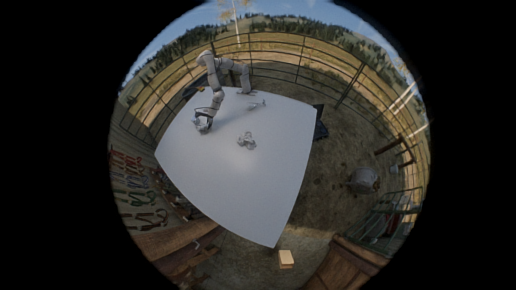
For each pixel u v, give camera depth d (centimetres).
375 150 161.2
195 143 69.9
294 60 355.6
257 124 76.2
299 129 75.0
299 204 126.0
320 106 152.5
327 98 220.1
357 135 175.4
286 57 376.4
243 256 89.6
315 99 212.8
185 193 53.6
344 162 143.1
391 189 113.5
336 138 169.0
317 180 139.0
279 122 77.2
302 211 121.7
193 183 57.2
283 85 232.2
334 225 107.8
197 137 72.2
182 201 59.0
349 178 137.9
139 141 68.4
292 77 257.2
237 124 76.4
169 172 58.6
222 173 61.3
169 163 61.9
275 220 50.6
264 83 235.3
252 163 64.3
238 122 77.2
